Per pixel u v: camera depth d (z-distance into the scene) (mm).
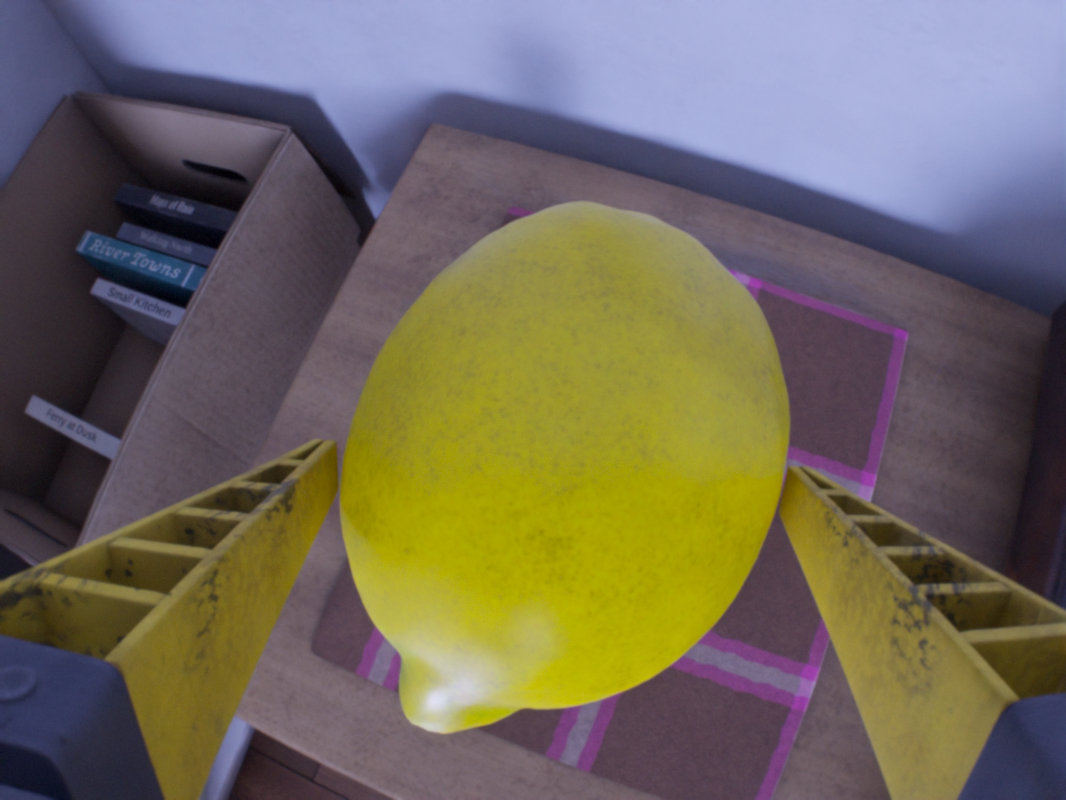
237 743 881
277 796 932
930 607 74
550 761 370
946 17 314
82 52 664
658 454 101
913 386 421
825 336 433
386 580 109
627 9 404
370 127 632
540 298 108
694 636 113
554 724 373
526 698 111
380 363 122
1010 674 68
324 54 550
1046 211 398
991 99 346
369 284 476
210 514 90
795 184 491
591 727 371
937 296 439
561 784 366
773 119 442
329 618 402
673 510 102
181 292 686
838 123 420
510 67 493
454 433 103
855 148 433
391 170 692
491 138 507
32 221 650
